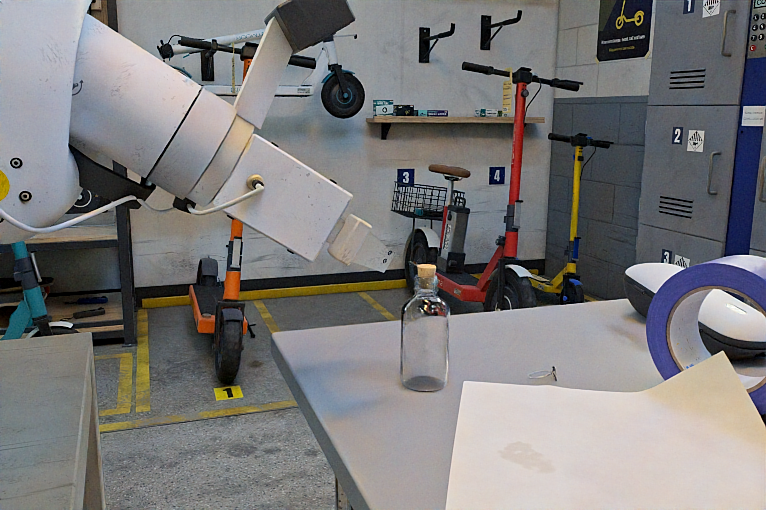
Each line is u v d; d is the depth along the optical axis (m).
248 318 3.257
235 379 2.516
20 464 0.454
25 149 0.379
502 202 4.003
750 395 0.498
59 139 0.389
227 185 0.464
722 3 2.203
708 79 2.274
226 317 2.411
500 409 0.525
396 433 0.486
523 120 2.807
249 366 2.645
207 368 2.621
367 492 0.410
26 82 0.374
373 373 0.597
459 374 0.597
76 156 0.450
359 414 0.516
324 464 1.915
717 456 0.456
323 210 0.487
